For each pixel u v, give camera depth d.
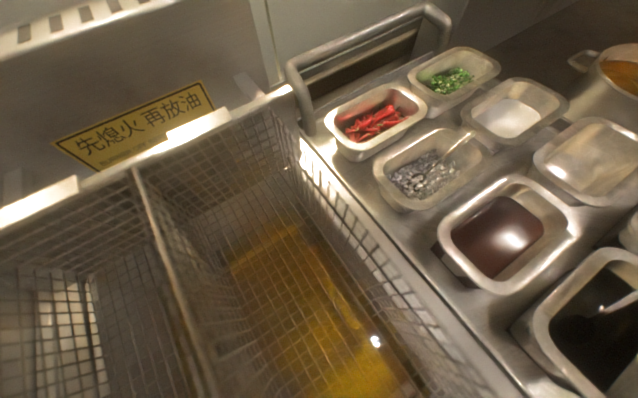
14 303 0.261
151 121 0.320
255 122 0.235
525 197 0.318
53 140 0.275
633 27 0.663
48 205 0.178
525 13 0.623
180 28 0.264
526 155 0.409
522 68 0.609
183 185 0.244
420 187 0.359
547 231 0.303
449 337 0.134
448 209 0.369
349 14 0.493
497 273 0.286
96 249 0.240
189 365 0.133
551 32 0.676
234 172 0.272
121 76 0.266
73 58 0.234
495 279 0.278
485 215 0.324
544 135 0.427
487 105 0.407
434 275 0.324
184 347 0.137
